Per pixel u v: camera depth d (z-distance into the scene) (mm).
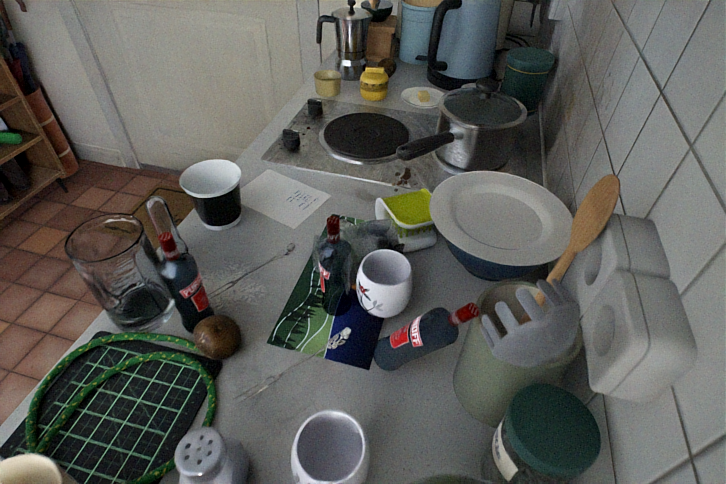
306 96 1038
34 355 1505
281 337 539
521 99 953
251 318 563
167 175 2301
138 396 479
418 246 655
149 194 2169
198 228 687
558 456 326
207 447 353
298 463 365
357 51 1062
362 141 862
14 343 1538
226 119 1954
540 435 337
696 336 275
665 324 284
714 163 294
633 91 467
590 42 692
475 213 595
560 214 584
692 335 278
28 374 1453
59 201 2123
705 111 318
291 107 995
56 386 486
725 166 281
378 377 505
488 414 448
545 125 928
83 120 2209
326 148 851
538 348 245
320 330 548
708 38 335
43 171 2085
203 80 1846
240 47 1696
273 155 839
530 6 1334
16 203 1905
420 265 638
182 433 451
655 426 300
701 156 311
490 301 449
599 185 369
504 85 966
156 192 2182
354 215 719
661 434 291
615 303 310
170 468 420
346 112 975
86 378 494
